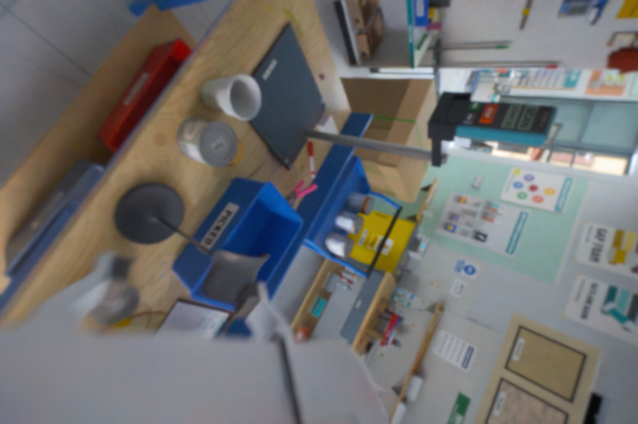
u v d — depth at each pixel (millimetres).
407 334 2711
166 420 81
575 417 2041
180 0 849
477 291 2630
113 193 468
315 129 873
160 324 638
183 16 1207
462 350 2474
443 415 2345
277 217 816
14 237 832
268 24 604
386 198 1491
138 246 535
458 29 2025
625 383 2007
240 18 547
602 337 2153
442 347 2546
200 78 523
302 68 716
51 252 433
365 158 1877
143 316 596
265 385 108
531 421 2125
